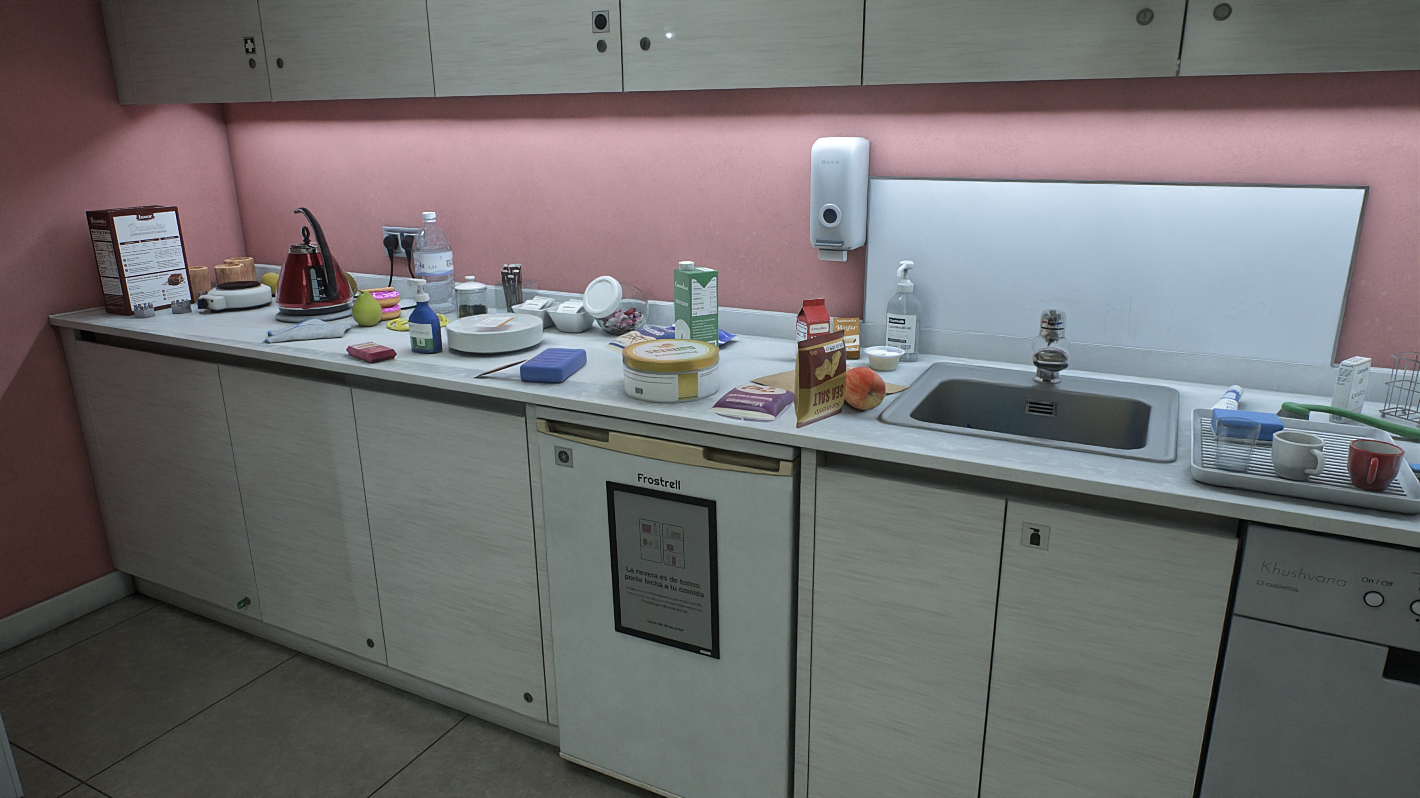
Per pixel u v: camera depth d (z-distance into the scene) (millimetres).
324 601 2252
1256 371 1685
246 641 2493
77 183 2484
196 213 2796
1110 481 1280
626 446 1664
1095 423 1698
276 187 2810
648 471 1658
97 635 2529
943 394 1796
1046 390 1726
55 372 2494
